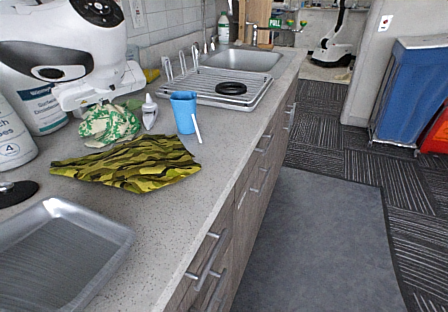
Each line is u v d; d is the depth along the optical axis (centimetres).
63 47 36.7
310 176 193.7
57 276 33.5
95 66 43.4
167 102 83.4
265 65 150.0
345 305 114.9
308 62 479.0
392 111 205.0
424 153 219.3
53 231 39.4
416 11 201.9
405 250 139.8
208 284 63.7
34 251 36.7
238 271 103.3
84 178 48.9
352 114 259.3
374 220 157.1
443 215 162.4
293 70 115.2
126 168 49.0
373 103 245.8
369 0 486.3
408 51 177.5
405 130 210.5
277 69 115.5
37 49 35.2
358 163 208.6
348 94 250.6
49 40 35.6
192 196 46.6
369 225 153.8
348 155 218.4
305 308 113.7
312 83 377.0
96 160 55.1
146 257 36.1
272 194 176.7
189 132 65.1
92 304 30.7
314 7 493.6
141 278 33.4
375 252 137.9
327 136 245.5
